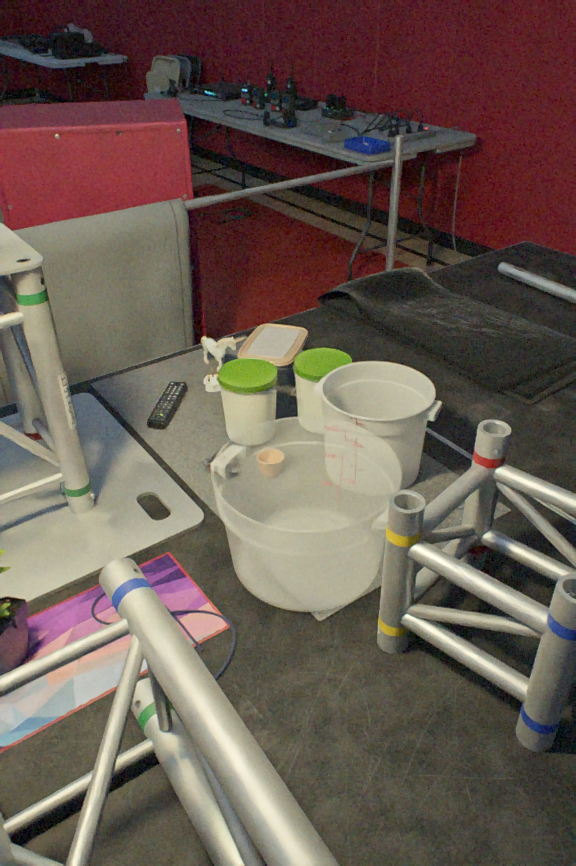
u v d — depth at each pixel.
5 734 0.994
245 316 3.590
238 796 0.632
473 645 1.001
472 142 3.613
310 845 0.589
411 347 1.945
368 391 1.507
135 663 0.760
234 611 1.172
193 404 1.719
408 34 4.017
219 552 1.290
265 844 0.599
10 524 1.349
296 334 1.753
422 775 0.935
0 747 0.978
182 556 1.283
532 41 3.425
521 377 1.783
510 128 3.679
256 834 0.609
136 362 2.471
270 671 1.073
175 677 0.729
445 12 3.770
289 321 2.110
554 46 3.344
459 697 1.031
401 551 0.973
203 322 2.730
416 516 0.938
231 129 5.830
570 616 0.813
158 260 2.340
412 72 4.083
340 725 0.996
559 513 1.367
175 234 2.329
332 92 4.687
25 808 0.909
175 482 1.465
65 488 1.344
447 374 1.826
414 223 4.538
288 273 4.072
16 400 1.459
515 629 0.904
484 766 0.944
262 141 5.527
